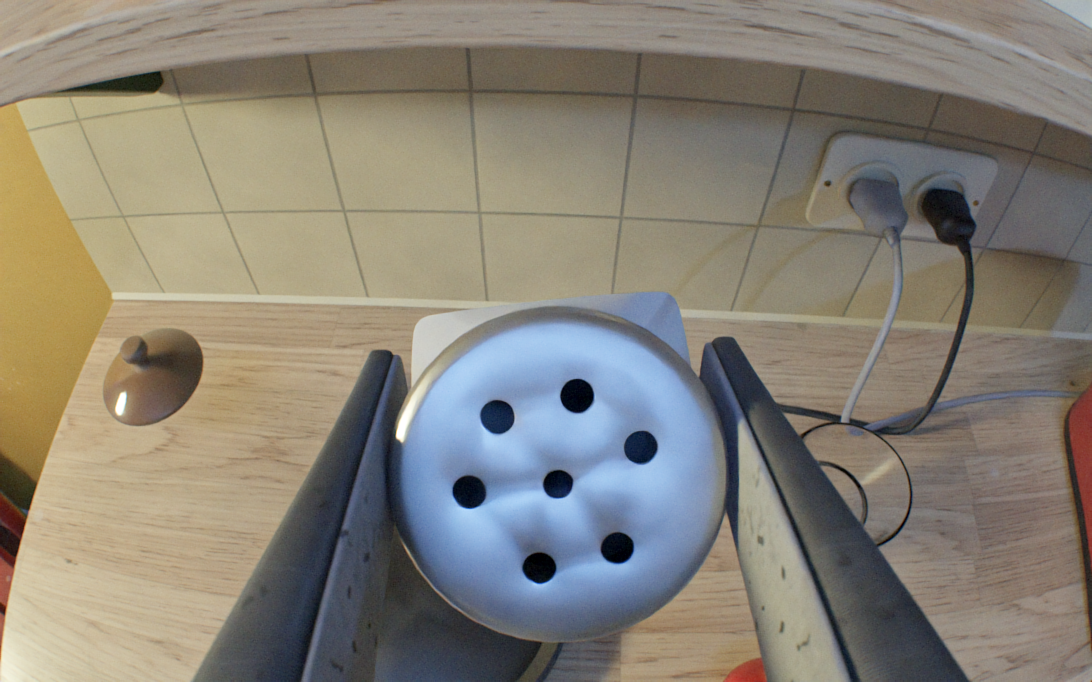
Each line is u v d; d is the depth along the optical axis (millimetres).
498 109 404
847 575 53
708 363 88
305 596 54
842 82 369
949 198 405
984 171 400
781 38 154
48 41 150
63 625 371
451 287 538
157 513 434
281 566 56
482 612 74
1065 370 515
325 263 521
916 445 473
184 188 458
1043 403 493
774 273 506
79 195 460
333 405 495
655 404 74
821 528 58
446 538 75
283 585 54
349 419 76
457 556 74
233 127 415
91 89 305
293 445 473
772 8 148
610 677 378
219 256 517
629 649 389
